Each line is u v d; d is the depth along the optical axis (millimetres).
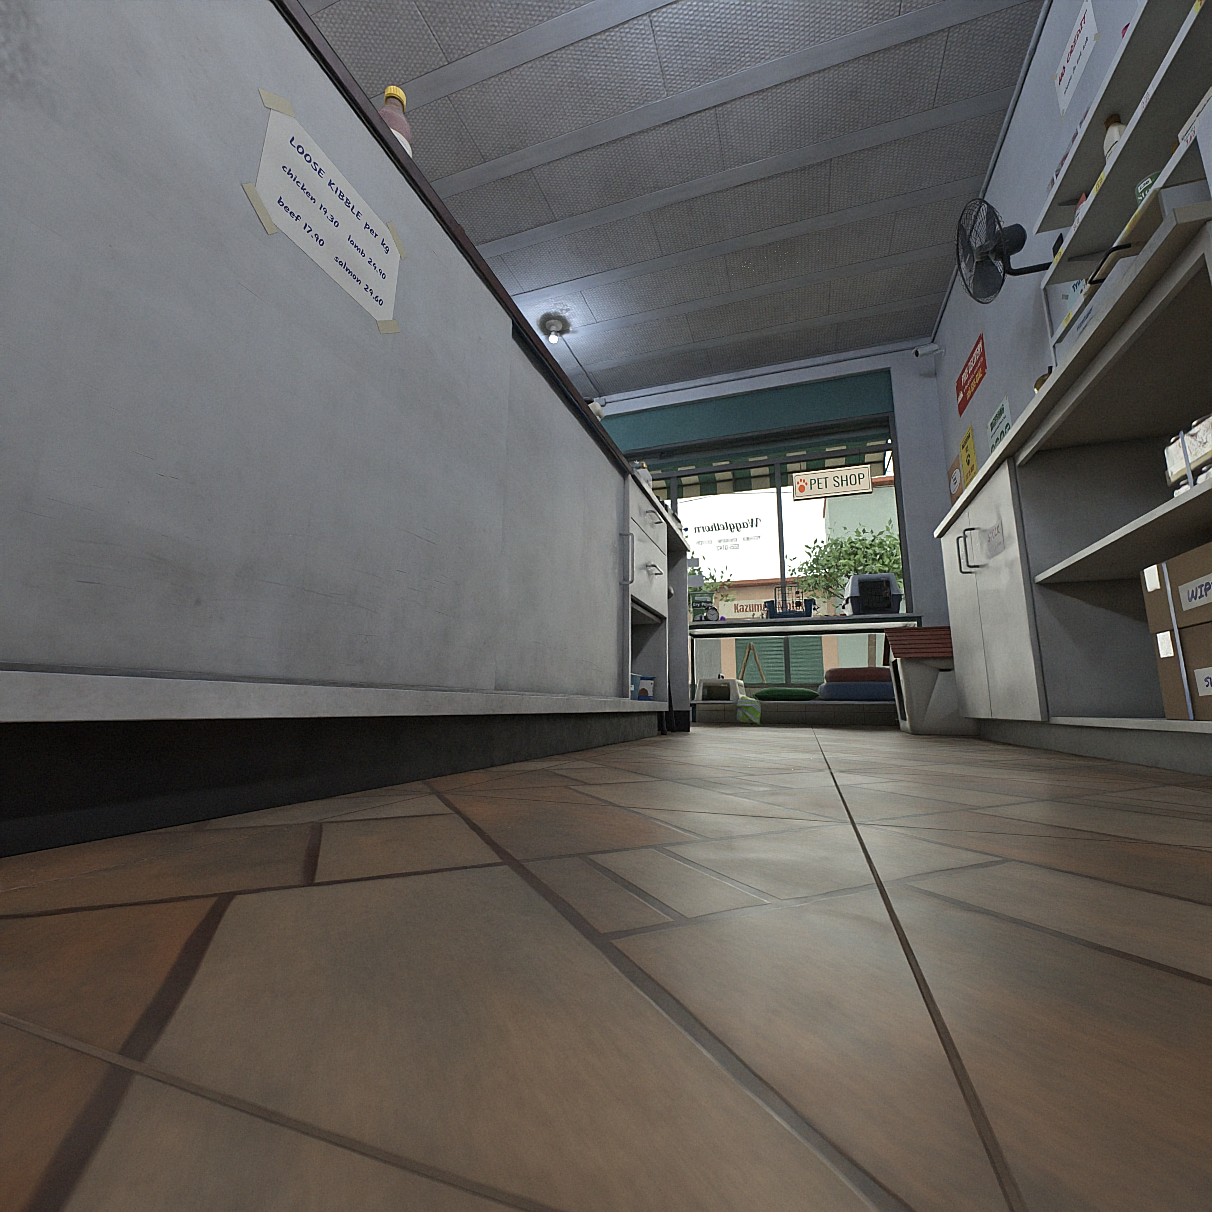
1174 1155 143
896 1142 148
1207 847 469
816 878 379
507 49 2419
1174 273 925
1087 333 1126
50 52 413
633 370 4763
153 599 464
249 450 555
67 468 413
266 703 553
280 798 617
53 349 408
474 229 3357
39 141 404
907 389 4263
